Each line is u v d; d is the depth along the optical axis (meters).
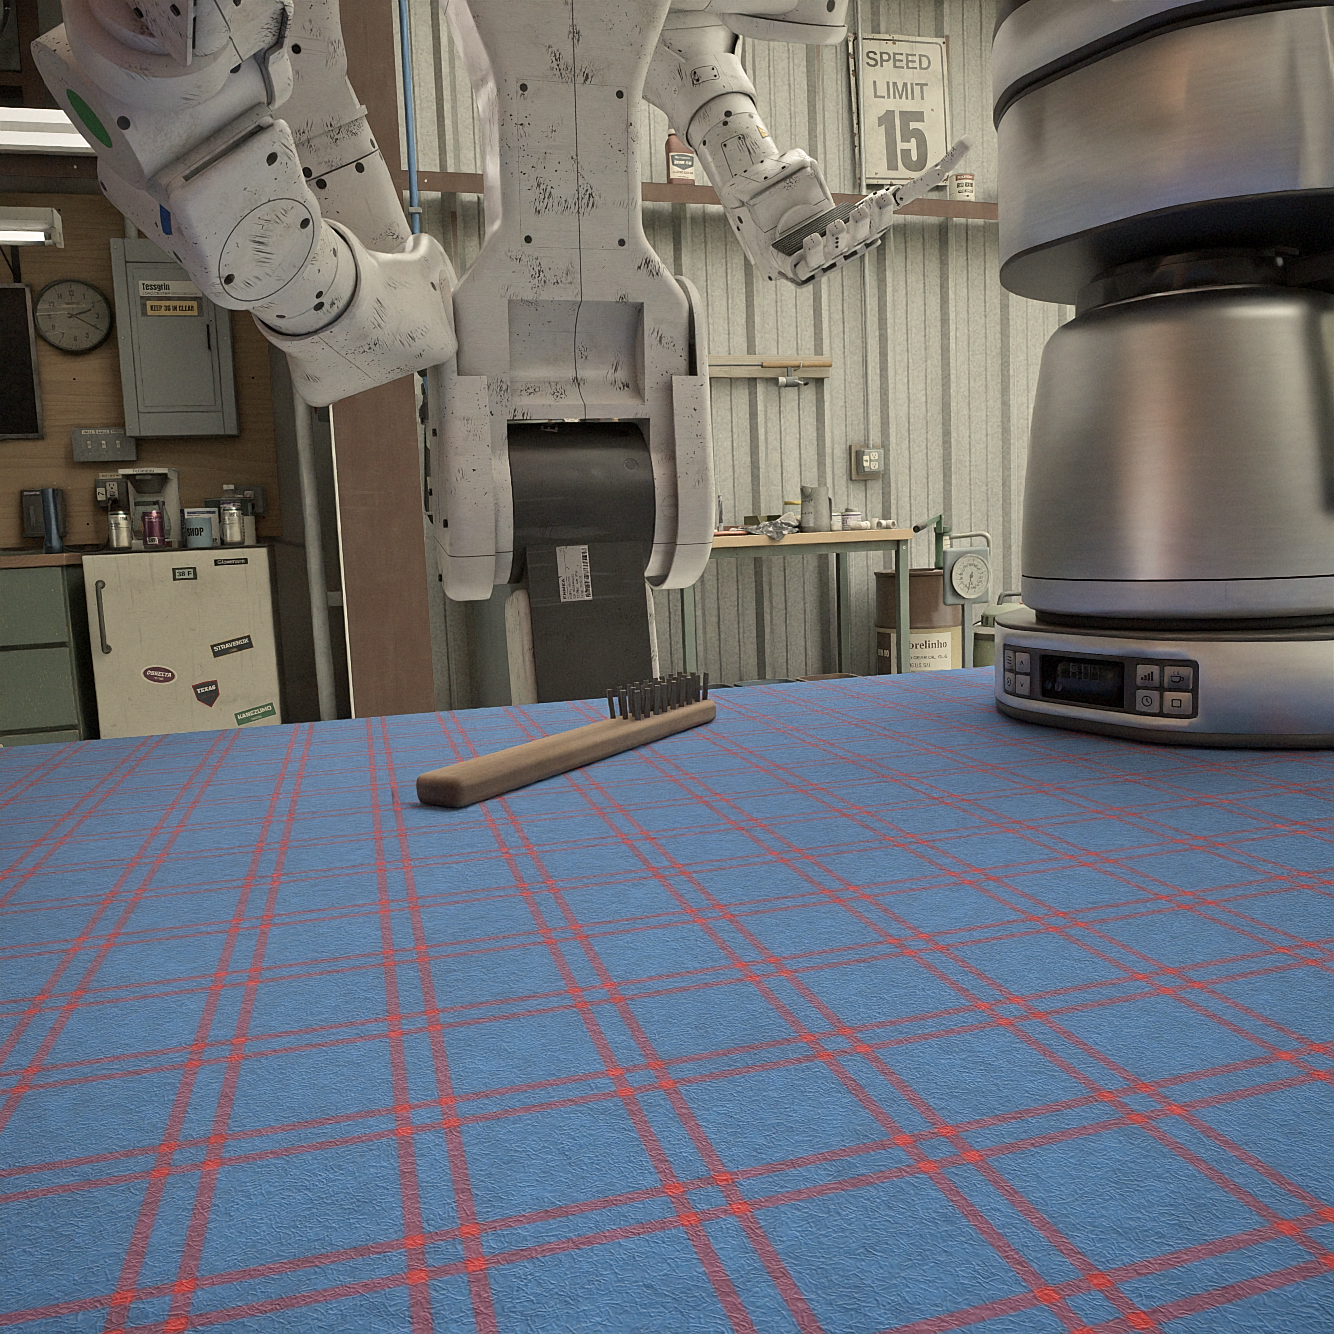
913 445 4.771
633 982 0.243
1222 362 0.446
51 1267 0.151
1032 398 4.927
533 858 0.341
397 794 0.435
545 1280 0.146
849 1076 0.198
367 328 0.741
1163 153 0.435
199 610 3.412
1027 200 0.495
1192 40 0.424
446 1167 0.174
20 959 0.270
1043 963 0.244
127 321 3.658
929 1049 0.206
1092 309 0.508
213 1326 0.139
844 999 0.230
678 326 0.878
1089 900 0.282
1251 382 0.443
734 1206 0.161
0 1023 0.233
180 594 3.391
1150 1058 0.199
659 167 4.323
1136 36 0.443
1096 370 0.478
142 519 3.381
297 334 0.724
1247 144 0.420
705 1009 0.228
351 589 3.363
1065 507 0.492
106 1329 0.139
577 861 0.336
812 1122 0.183
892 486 4.731
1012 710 0.531
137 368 3.681
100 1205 0.166
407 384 3.351
